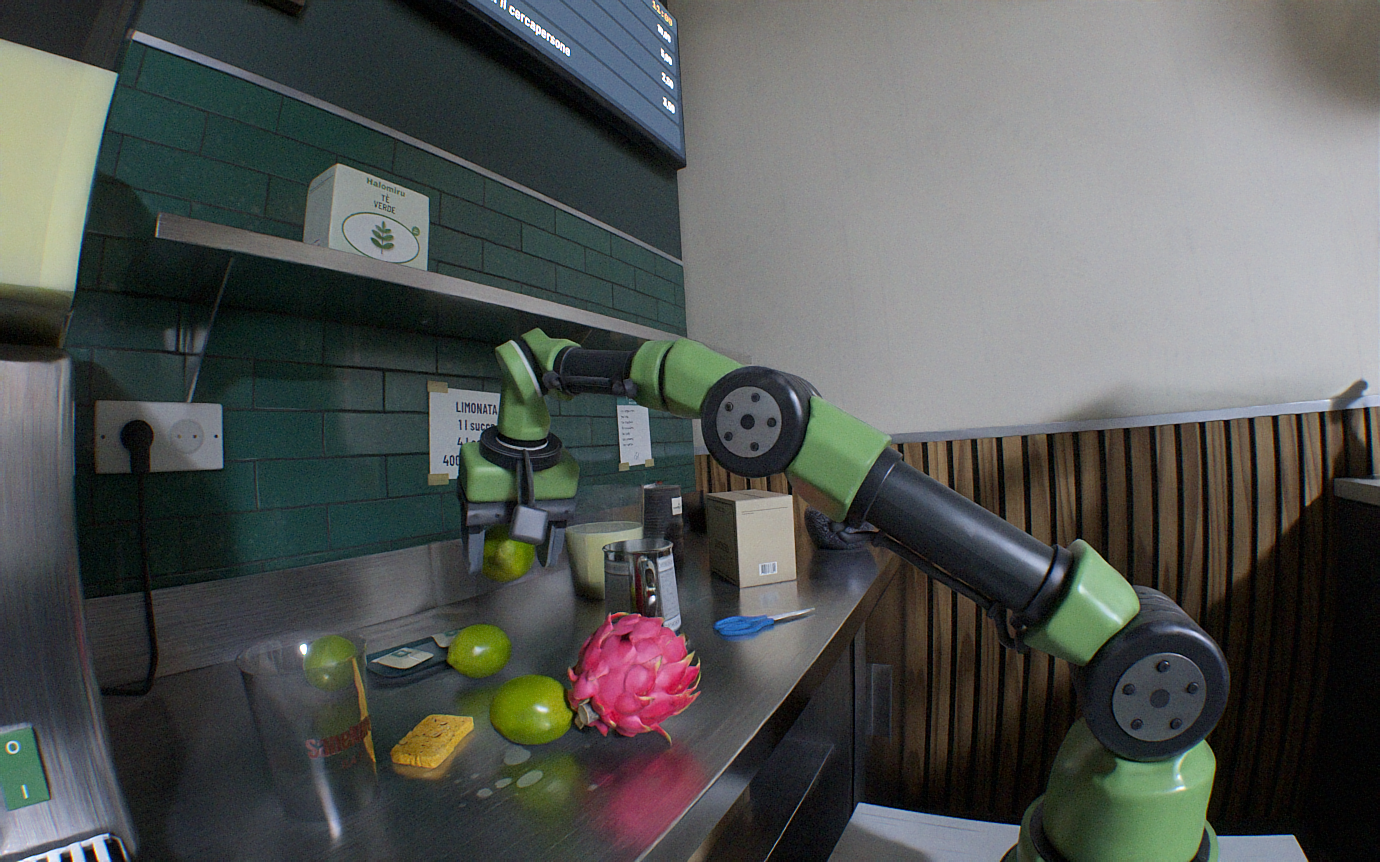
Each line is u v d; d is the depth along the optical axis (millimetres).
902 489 285
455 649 508
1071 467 1129
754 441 311
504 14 914
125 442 437
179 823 234
